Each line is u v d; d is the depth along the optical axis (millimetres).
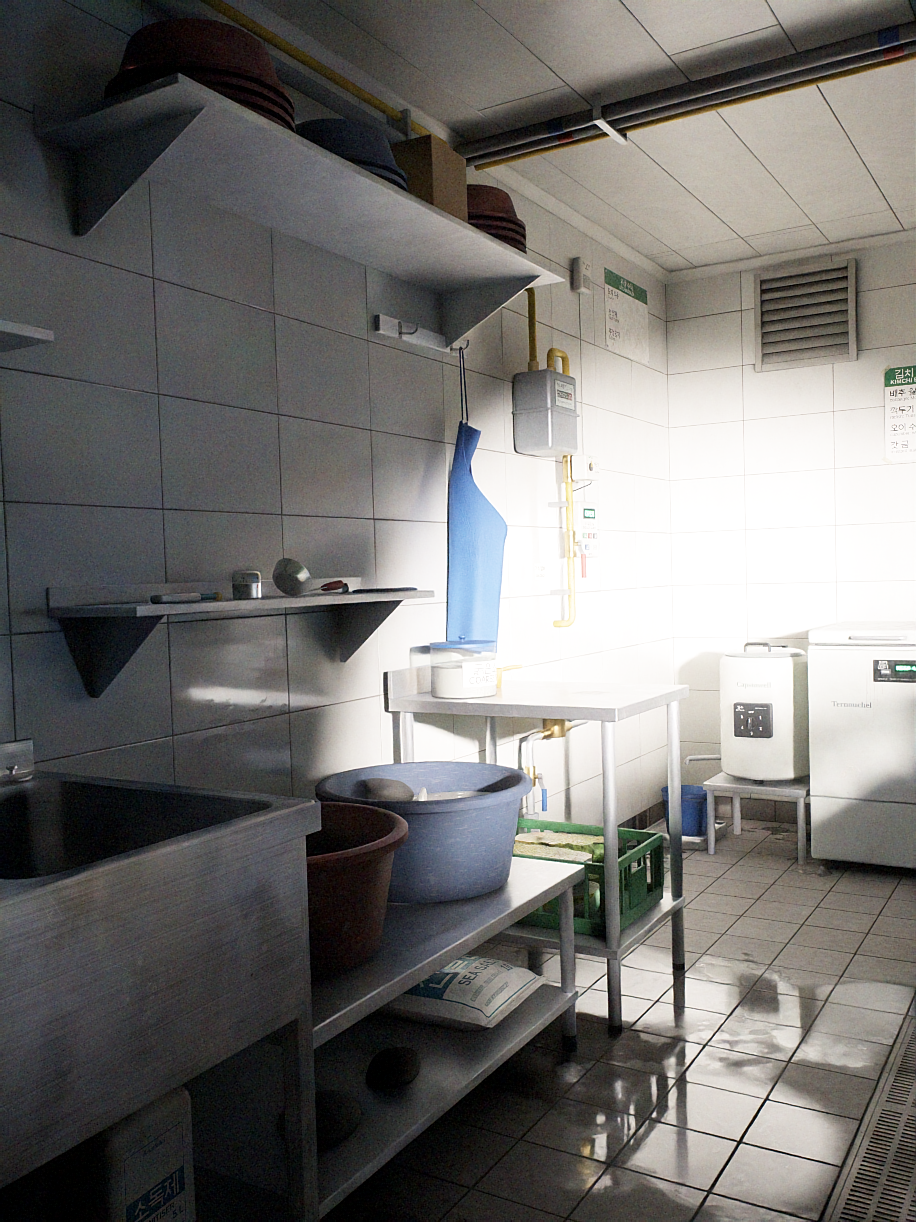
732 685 4422
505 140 3335
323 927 1973
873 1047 2649
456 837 2414
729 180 3899
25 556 2068
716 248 4727
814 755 4149
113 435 2254
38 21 2098
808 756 4402
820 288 4735
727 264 4941
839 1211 1986
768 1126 2293
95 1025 1307
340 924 1994
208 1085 2279
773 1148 2206
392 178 2493
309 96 2742
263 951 1570
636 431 4800
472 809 2389
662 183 3907
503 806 2480
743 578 5008
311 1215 1688
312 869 1913
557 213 4087
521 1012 2607
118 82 2076
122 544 2274
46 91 2113
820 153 3666
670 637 5167
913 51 2811
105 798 1873
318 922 1965
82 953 1291
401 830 2112
